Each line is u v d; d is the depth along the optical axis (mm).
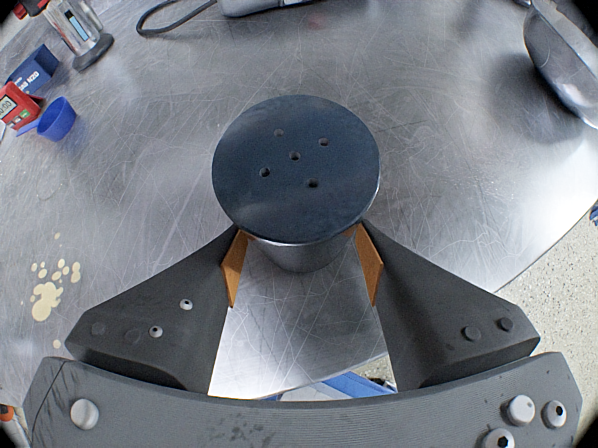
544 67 150
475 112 166
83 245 152
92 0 229
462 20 206
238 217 67
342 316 135
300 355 130
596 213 928
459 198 149
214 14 213
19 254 153
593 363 716
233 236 99
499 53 191
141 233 152
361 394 678
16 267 150
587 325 803
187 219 152
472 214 145
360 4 209
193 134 168
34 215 162
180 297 62
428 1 216
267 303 138
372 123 164
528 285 921
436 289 62
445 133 161
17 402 111
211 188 157
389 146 159
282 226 66
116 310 54
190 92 180
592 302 834
